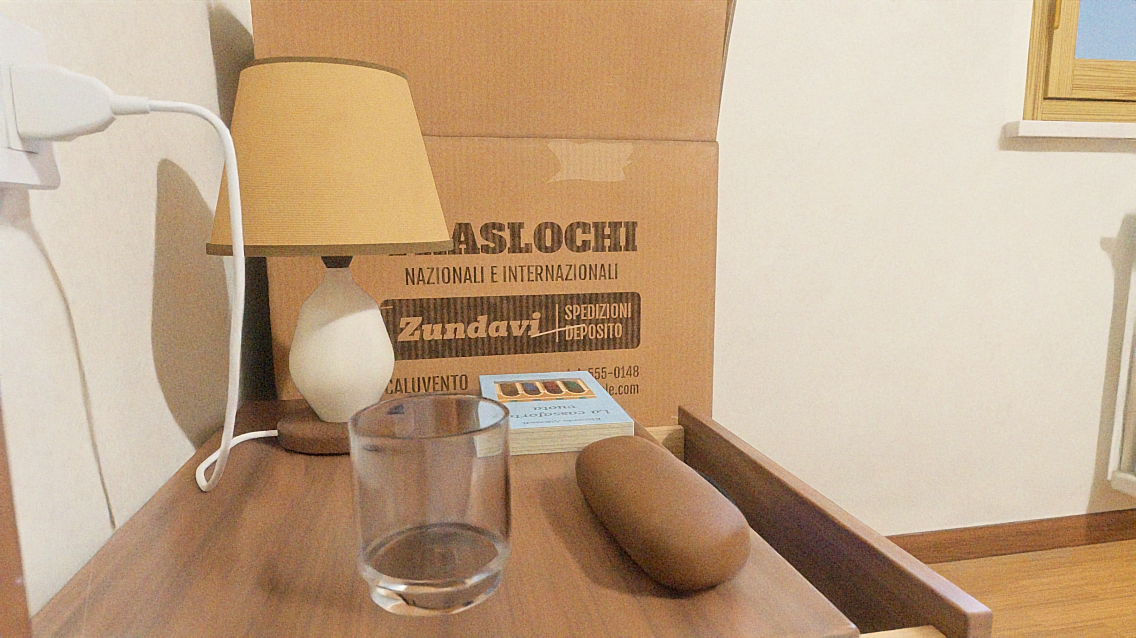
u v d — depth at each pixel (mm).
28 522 359
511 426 531
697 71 790
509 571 355
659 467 391
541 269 794
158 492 463
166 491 464
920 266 1363
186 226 614
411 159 520
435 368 784
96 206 447
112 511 453
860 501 1414
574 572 354
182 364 592
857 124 1291
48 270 387
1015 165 1373
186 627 308
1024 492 1495
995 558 1485
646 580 345
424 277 766
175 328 578
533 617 314
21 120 319
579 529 403
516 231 781
